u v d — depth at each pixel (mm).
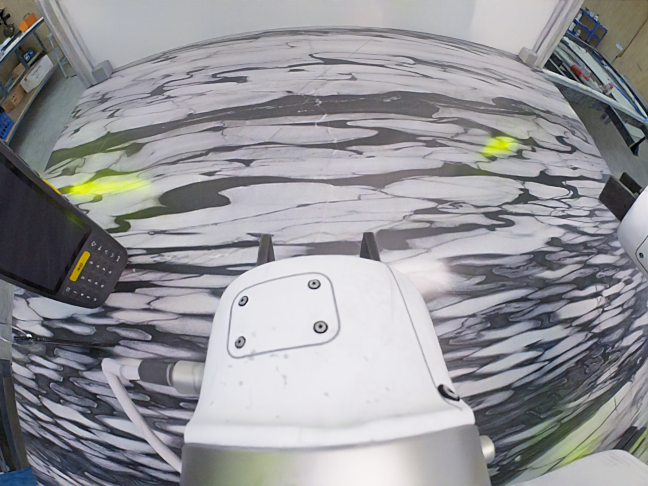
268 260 99
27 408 114
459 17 324
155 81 283
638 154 1835
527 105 310
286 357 55
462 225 222
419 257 209
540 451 143
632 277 214
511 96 312
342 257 81
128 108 263
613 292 205
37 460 89
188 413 153
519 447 148
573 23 2821
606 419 146
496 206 233
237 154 236
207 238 205
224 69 289
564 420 153
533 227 228
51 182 217
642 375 160
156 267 192
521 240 221
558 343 184
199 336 176
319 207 220
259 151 239
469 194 235
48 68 1469
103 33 234
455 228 221
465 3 295
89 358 155
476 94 300
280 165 234
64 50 202
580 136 305
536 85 343
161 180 223
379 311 66
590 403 157
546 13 271
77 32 202
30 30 896
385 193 229
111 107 265
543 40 325
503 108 296
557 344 183
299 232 211
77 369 149
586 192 257
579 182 262
